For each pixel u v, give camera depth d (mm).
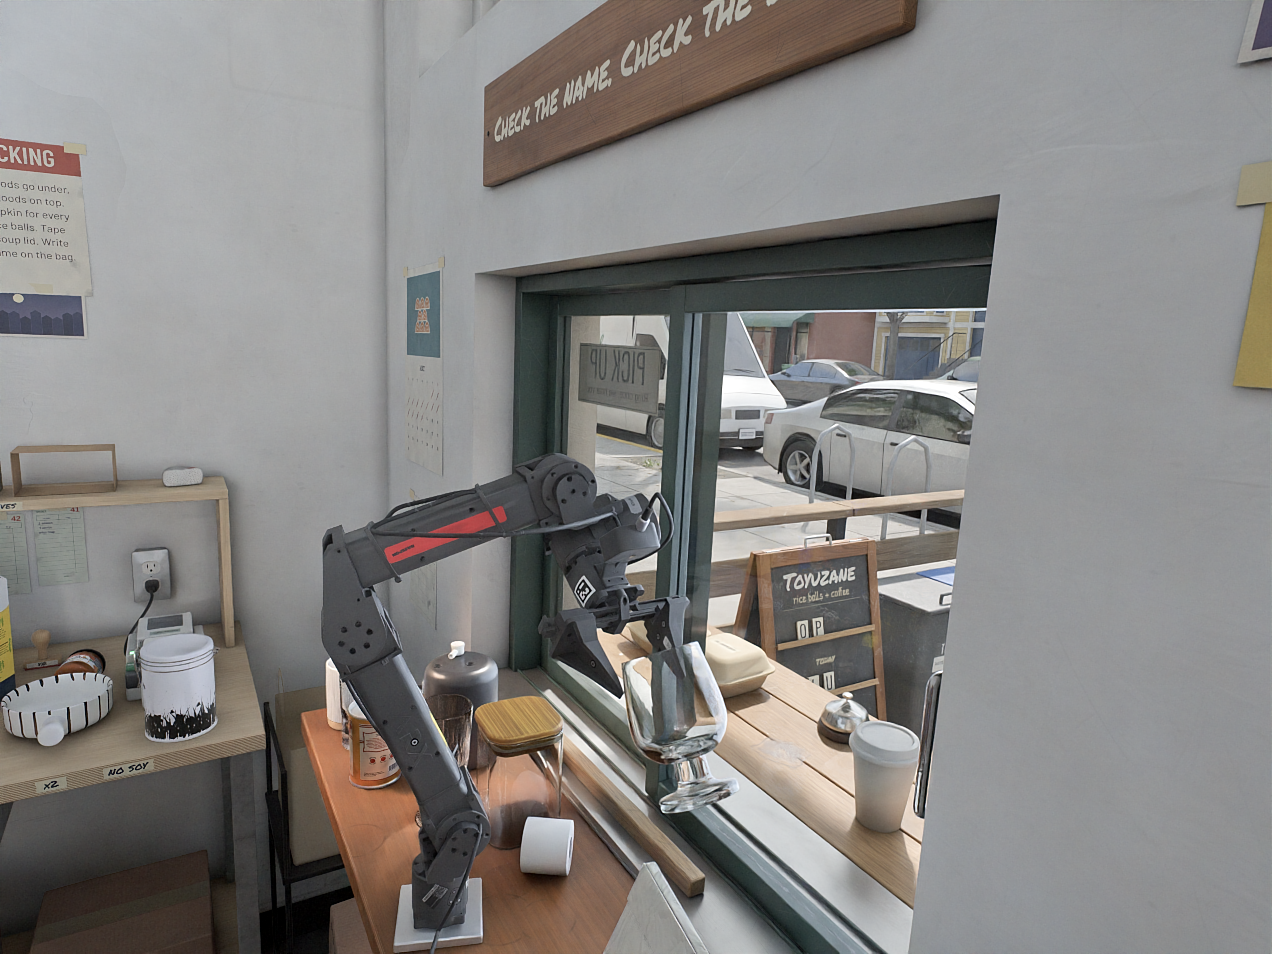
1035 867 492
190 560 1768
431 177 1519
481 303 1349
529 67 1058
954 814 543
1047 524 474
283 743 1643
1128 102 423
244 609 1844
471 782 869
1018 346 484
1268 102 369
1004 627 502
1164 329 413
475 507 771
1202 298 397
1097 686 453
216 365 1727
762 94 677
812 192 631
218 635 1739
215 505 1774
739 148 708
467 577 1449
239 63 1652
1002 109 486
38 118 1501
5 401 1549
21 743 1267
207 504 1766
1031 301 476
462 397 1422
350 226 1819
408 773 795
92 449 1534
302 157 1743
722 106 726
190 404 1714
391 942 827
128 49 1553
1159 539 420
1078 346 452
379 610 755
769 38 643
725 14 690
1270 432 375
